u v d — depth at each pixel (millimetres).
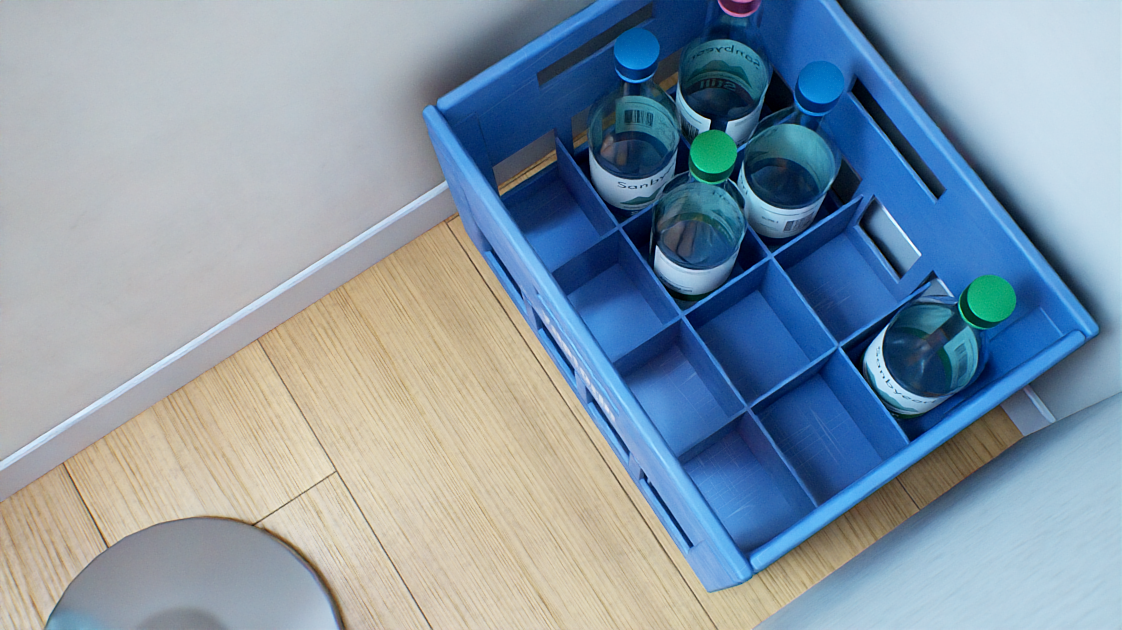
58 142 690
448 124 851
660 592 1040
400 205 1058
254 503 1072
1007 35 738
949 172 835
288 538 1063
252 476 1079
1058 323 819
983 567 524
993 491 794
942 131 836
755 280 1046
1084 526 457
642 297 1094
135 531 1070
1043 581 411
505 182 1143
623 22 1007
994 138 823
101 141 714
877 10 867
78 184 738
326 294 1117
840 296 1088
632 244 1007
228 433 1090
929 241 944
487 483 1070
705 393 1069
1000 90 781
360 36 784
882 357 933
